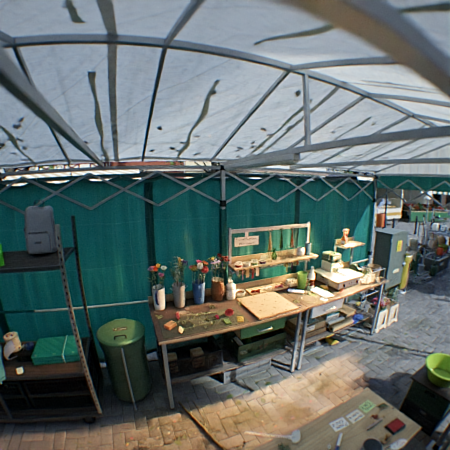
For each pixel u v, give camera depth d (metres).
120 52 1.079
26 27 0.682
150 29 0.903
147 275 2.708
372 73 1.013
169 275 2.766
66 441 1.489
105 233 2.447
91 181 2.303
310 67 1.159
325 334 2.794
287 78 1.466
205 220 2.807
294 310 2.330
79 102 1.372
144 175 2.607
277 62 1.274
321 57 1.055
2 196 1.984
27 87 0.401
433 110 1.353
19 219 2.077
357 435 0.986
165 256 2.723
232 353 2.510
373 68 0.943
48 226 1.713
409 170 3.294
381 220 9.604
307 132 1.418
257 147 2.507
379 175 3.683
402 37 0.189
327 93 1.632
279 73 1.419
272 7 0.560
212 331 2.010
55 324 2.346
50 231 1.724
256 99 1.701
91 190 2.321
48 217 1.707
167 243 2.705
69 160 2.162
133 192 2.510
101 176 2.436
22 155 1.844
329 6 0.168
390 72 0.902
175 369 2.135
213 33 0.895
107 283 2.527
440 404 1.343
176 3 0.633
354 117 1.980
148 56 1.155
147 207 2.607
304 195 3.319
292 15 0.575
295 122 2.038
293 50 0.997
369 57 0.819
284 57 1.194
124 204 2.501
